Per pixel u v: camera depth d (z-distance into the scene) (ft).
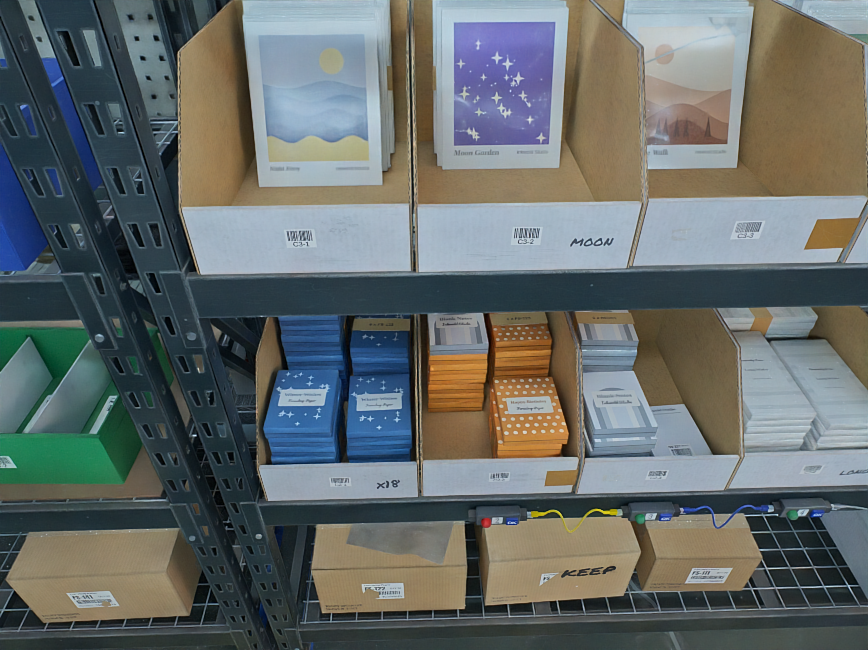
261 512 3.902
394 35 3.488
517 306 2.894
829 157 2.861
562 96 3.433
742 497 3.948
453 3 3.278
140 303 3.146
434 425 4.346
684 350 4.479
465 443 4.219
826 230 2.717
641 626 5.097
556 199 3.280
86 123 2.281
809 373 4.065
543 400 3.899
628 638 5.548
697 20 3.403
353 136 3.329
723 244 2.751
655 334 4.991
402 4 3.387
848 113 2.729
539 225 2.639
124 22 3.884
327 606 4.984
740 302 2.917
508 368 4.363
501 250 2.715
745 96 3.581
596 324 4.351
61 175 2.410
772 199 2.615
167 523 3.951
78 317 2.861
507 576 4.833
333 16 3.181
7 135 2.302
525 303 2.884
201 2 3.824
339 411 3.953
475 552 6.205
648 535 5.042
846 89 2.739
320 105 3.281
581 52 3.475
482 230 2.646
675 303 2.909
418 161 3.652
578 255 2.743
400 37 3.496
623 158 2.800
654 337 5.011
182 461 3.555
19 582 4.597
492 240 2.680
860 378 4.060
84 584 4.660
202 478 3.825
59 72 3.400
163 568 4.634
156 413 3.291
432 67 3.436
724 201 2.612
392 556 4.707
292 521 3.976
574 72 3.637
